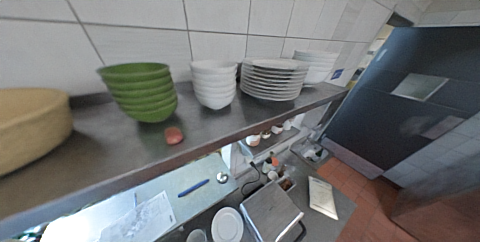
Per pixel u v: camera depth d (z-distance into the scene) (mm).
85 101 272
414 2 1008
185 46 321
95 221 601
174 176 808
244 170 1006
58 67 231
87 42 233
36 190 130
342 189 1827
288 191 869
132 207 655
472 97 1130
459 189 1094
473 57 1079
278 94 320
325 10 518
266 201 742
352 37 766
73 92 259
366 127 1821
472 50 1075
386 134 1666
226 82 239
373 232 1423
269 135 652
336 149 2266
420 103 1372
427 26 1293
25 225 120
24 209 116
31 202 121
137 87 176
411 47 1321
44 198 124
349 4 579
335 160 2273
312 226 758
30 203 120
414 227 1352
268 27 419
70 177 143
